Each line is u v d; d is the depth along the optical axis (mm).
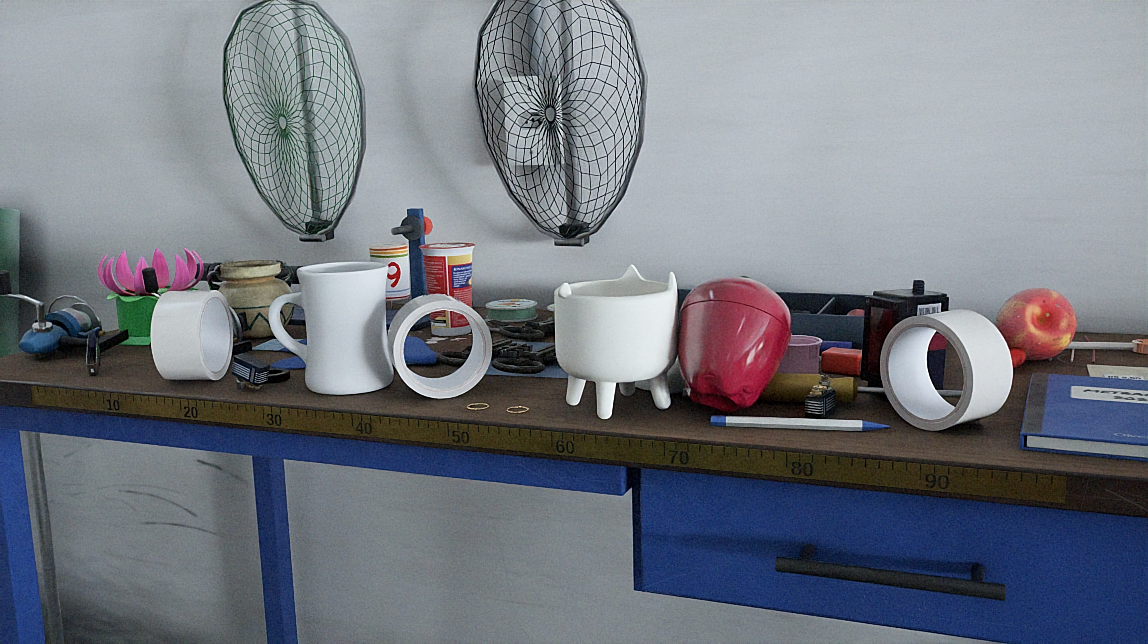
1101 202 1240
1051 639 815
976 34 1258
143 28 1706
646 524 925
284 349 1259
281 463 1691
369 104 1577
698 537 909
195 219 1734
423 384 1013
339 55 1581
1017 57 1246
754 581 897
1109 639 799
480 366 1026
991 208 1285
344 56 1578
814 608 881
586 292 999
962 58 1268
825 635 1457
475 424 942
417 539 1681
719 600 912
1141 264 1235
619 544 1550
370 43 1559
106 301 1835
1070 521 795
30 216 1867
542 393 1030
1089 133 1232
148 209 1766
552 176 1387
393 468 1011
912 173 1311
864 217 1342
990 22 1250
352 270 1099
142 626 1939
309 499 1746
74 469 1934
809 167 1356
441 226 1568
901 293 955
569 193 1431
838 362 1069
